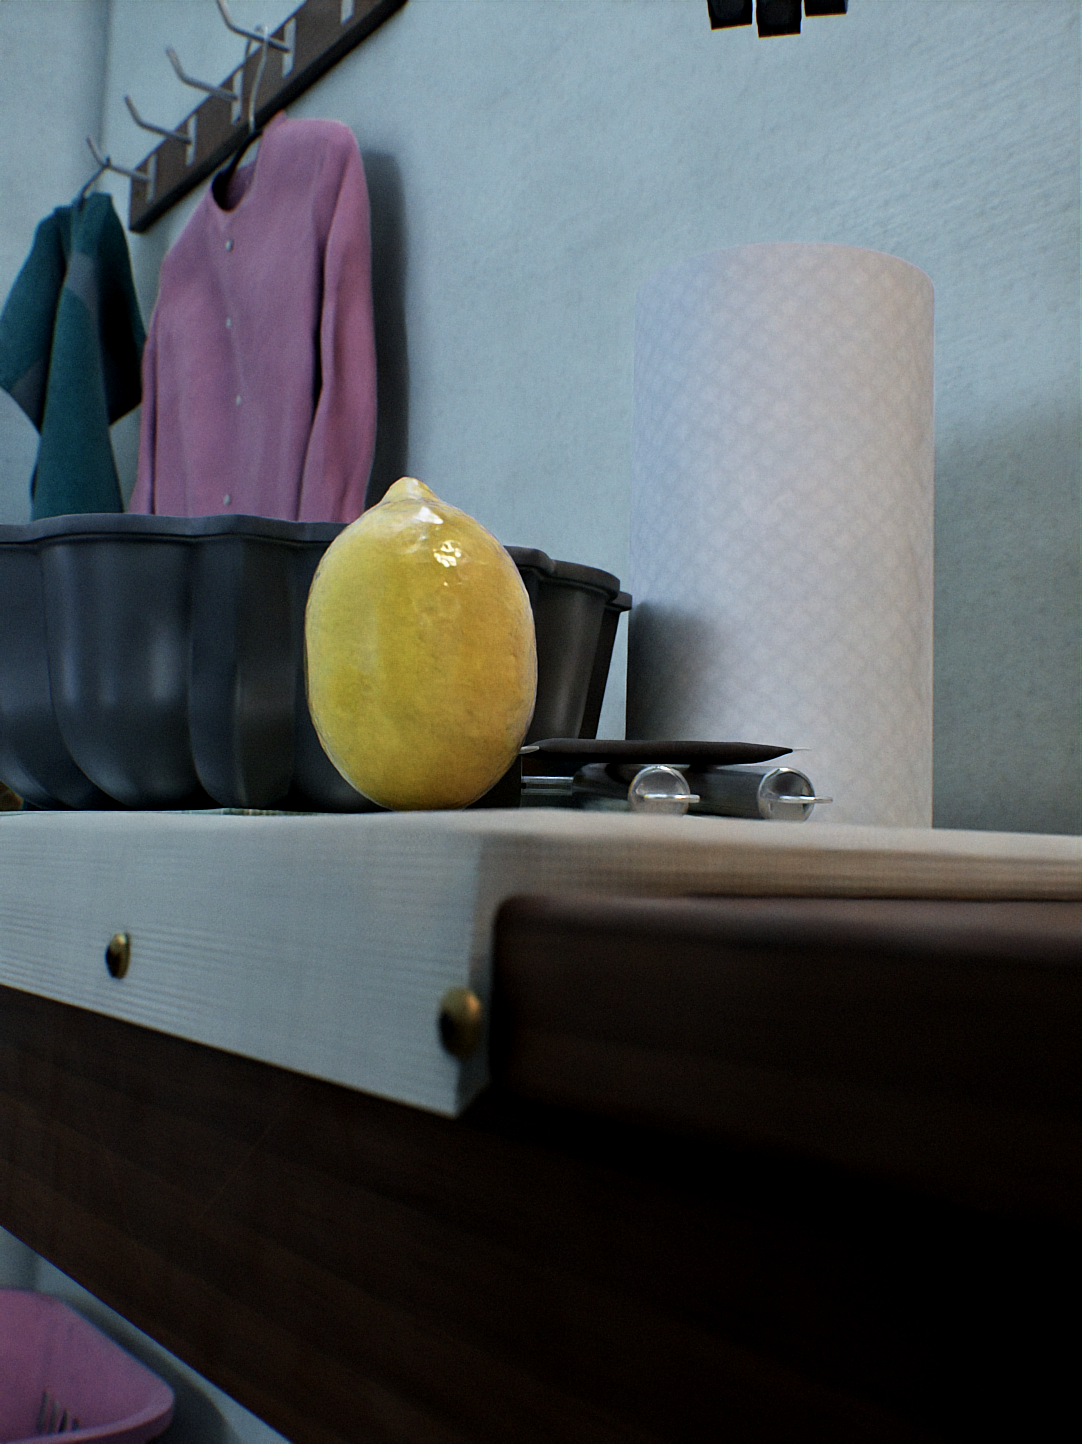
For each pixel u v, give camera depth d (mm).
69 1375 1646
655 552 644
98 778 542
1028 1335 155
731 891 197
